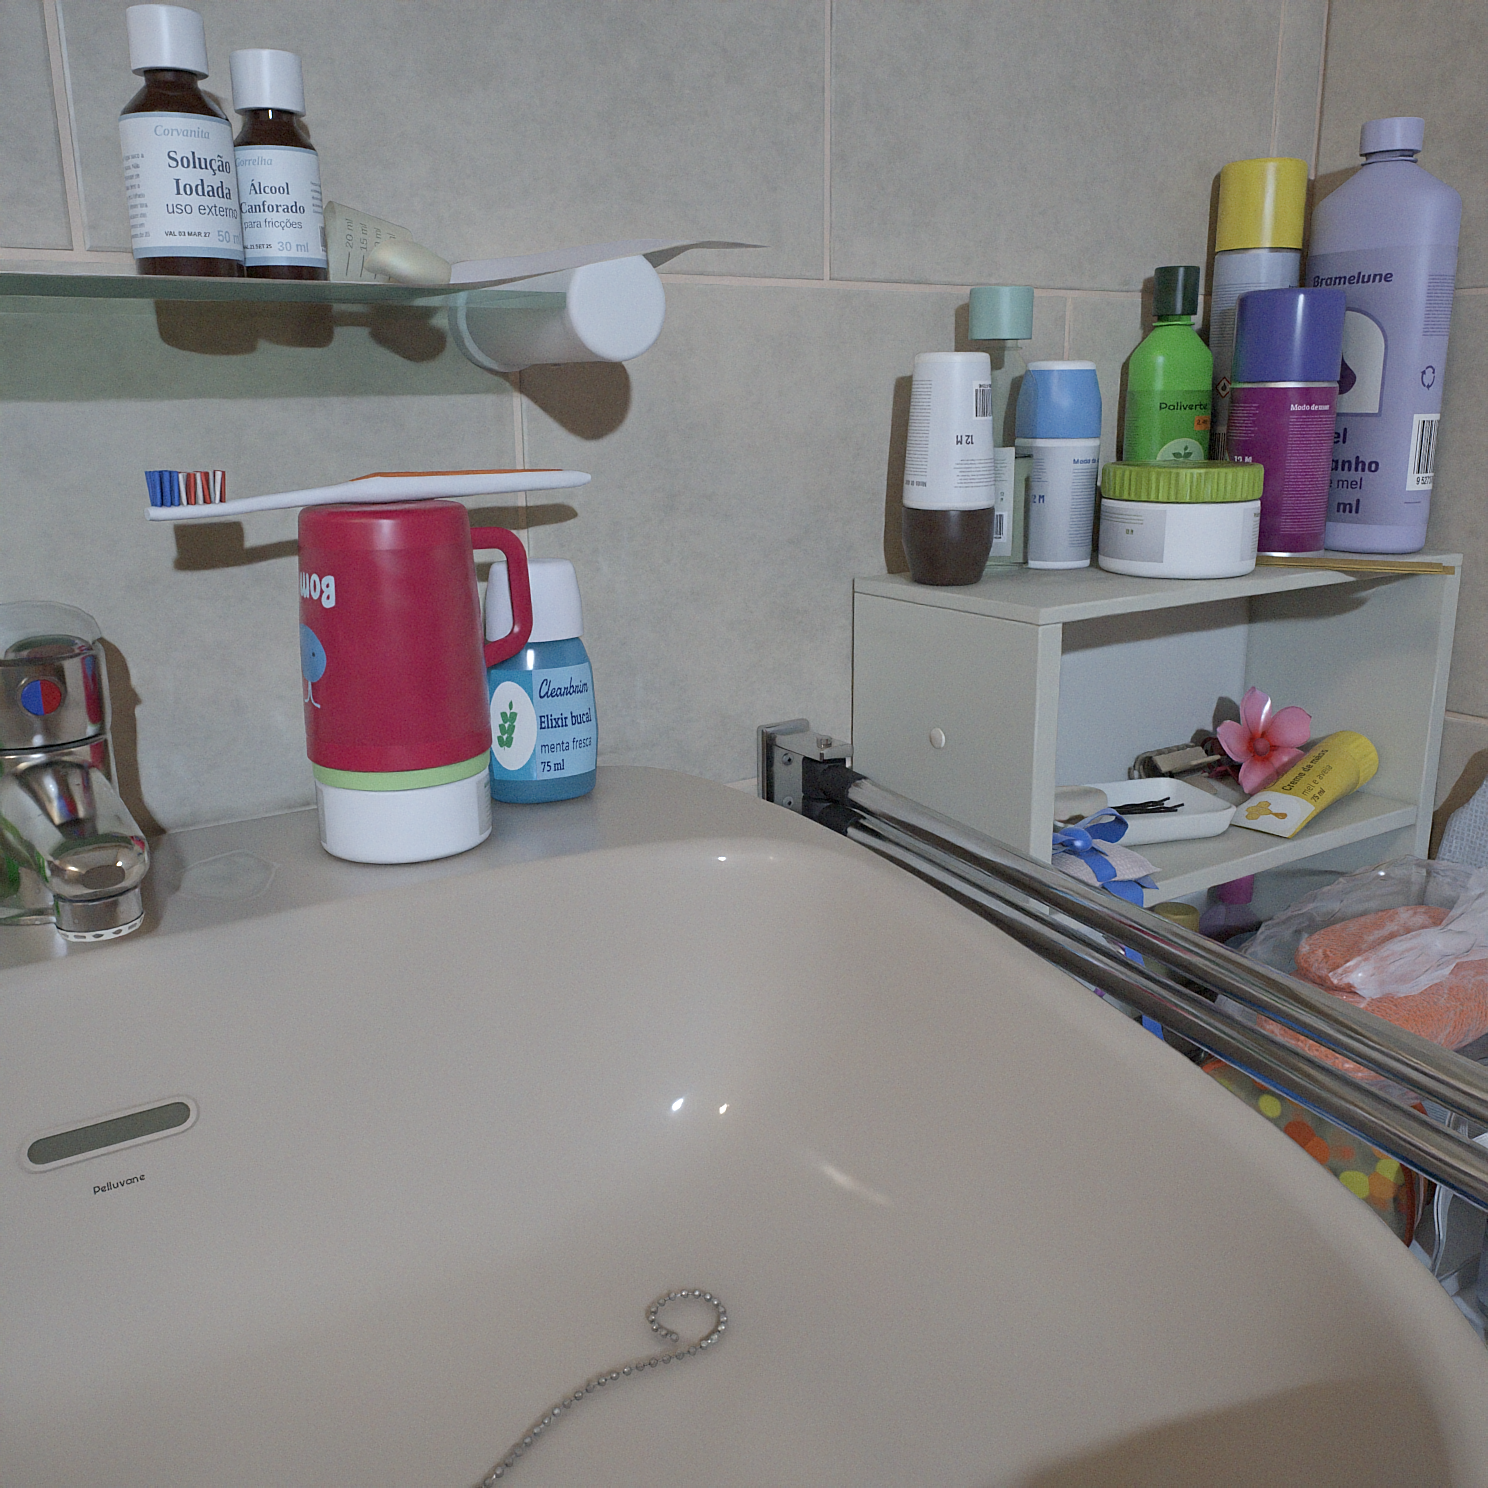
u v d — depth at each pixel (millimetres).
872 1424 437
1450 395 852
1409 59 842
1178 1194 416
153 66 463
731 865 561
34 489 529
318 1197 499
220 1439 442
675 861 557
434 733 524
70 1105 453
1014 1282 455
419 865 534
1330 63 883
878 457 752
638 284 530
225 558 573
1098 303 820
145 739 570
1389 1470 322
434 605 516
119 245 528
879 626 742
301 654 531
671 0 633
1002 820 686
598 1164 547
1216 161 852
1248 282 829
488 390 621
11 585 531
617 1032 555
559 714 601
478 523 631
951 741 708
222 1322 473
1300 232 828
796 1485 419
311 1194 497
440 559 516
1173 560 726
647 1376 466
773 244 688
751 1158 547
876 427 747
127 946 462
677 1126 559
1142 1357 413
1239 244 828
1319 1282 367
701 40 645
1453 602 839
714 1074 563
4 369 515
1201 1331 399
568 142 619
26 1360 444
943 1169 491
